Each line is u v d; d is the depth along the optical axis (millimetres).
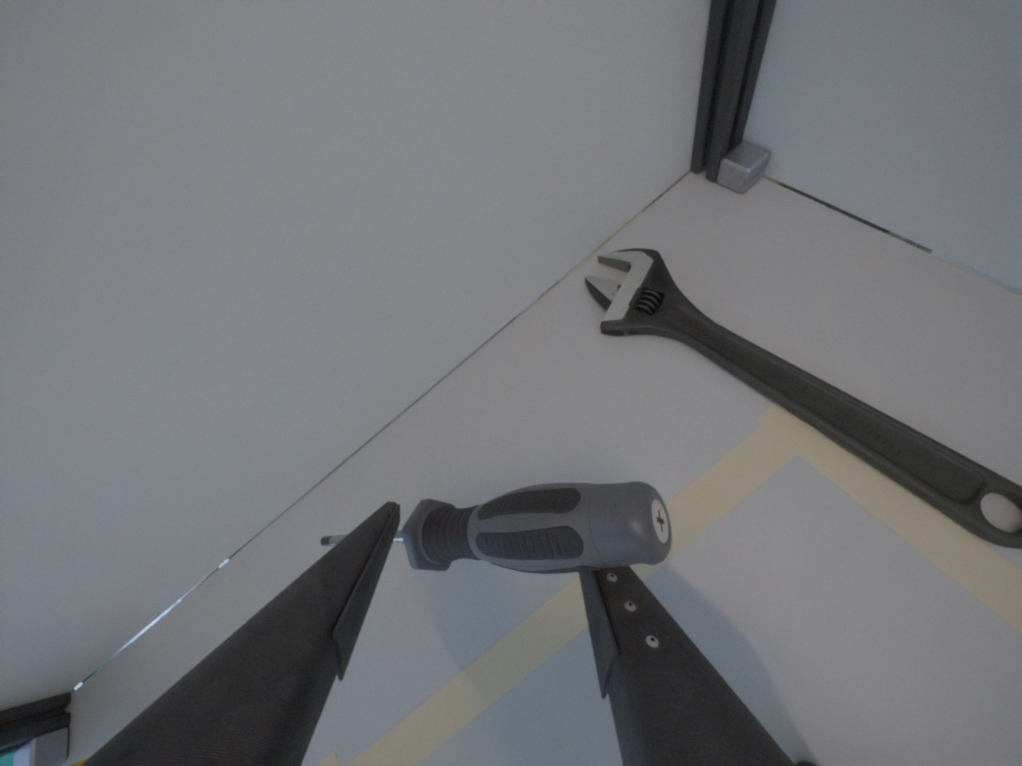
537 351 233
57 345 118
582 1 136
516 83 143
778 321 191
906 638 135
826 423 162
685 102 200
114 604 219
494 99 143
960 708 125
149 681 238
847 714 133
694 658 82
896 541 146
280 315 154
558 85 153
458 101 136
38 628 198
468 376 243
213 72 97
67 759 236
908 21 135
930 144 153
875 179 178
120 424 147
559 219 208
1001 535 132
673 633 87
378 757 178
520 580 187
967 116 139
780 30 169
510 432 218
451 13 117
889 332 173
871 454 153
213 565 248
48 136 89
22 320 109
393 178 142
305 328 165
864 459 155
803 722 136
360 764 179
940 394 158
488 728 168
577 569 96
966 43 128
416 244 167
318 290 156
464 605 191
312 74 109
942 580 138
